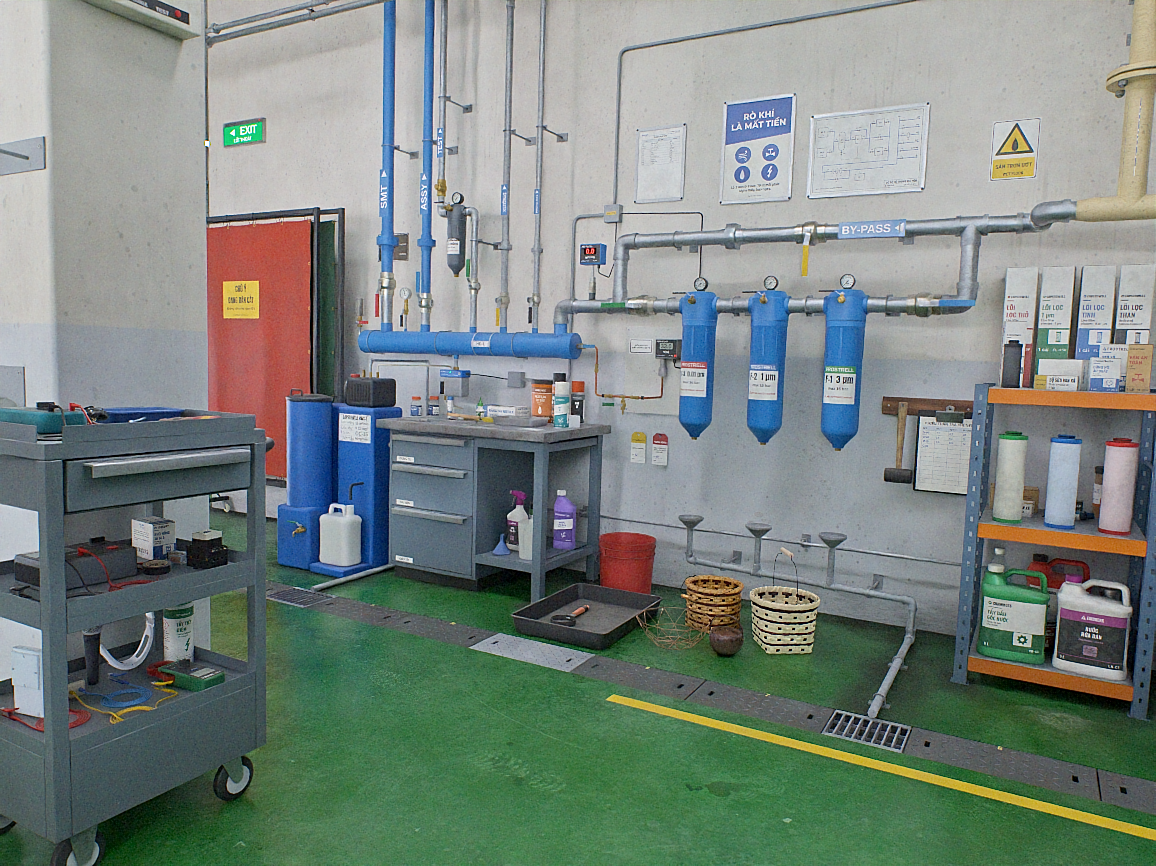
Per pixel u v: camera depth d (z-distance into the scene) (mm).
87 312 1917
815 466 3475
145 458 1591
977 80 3090
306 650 2868
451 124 4279
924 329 3234
